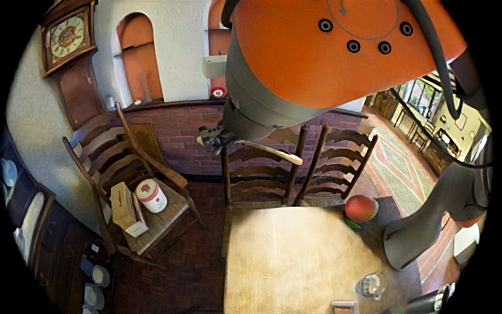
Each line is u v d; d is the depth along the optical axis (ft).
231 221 1.512
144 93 3.184
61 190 1.562
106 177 2.124
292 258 1.194
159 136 3.642
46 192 0.754
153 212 2.413
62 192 1.588
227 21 0.216
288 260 1.181
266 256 1.222
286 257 1.207
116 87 2.581
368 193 4.557
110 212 3.432
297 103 0.271
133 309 1.495
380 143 7.435
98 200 1.637
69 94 1.315
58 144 1.524
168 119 3.291
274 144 3.871
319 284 0.951
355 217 1.310
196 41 2.206
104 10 1.049
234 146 3.913
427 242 0.515
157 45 2.133
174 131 3.538
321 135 2.052
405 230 0.888
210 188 4.775
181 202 2.730
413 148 7.517
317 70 0.171
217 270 2.859
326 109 0.289
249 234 1.402
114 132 2.119
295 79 0.209
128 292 1.832
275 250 1.268
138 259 1.734
